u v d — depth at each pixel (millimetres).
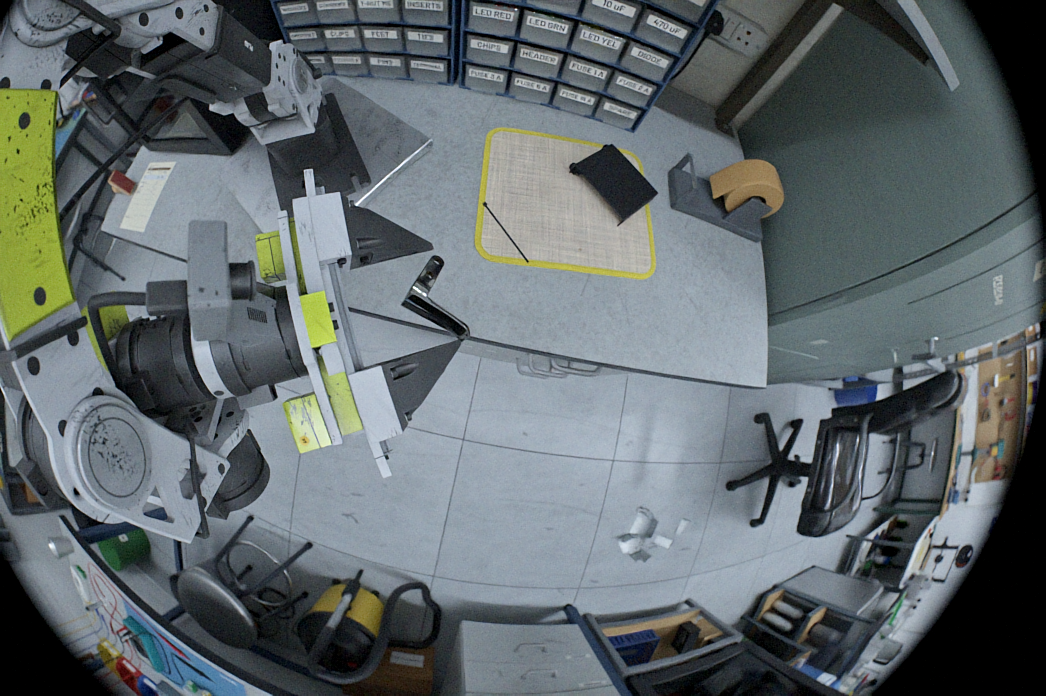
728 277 437
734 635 554
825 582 687
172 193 389
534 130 473
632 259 423
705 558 1010
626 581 976
